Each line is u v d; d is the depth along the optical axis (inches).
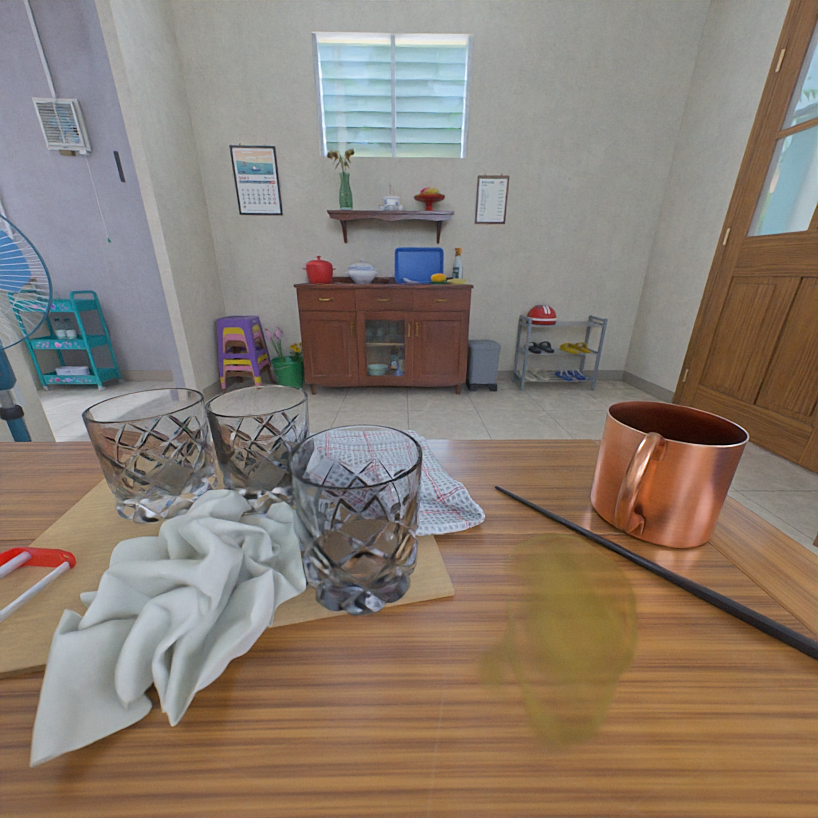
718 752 6.18
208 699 6.86
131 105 79.50
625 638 8.01
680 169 102.78
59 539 10.68
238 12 93.23
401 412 99.32
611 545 10.41
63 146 102.09
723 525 11.60
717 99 91.28
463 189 107.63
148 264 90.69
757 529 11.44
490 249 113.52
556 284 117.55
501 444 16.90
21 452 16.05
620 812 5.49
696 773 5.92
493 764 5.98
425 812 5.46
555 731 6.39
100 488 13.14
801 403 72.08
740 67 85.39
